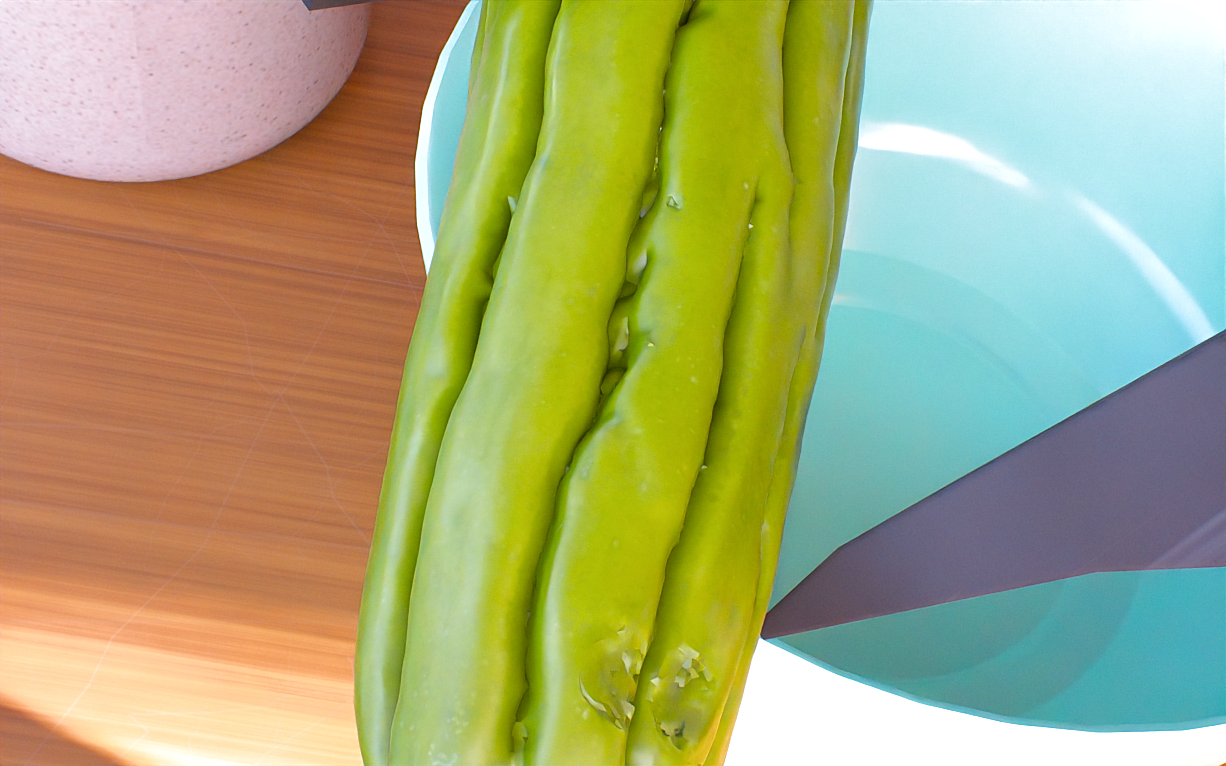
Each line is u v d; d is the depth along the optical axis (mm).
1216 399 109
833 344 292
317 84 294
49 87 270
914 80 294
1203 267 286
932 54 291
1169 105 280
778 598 264
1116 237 294
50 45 263
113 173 286
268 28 273
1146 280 291
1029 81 290
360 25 300
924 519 132
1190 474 113
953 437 285
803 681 185
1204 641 257
